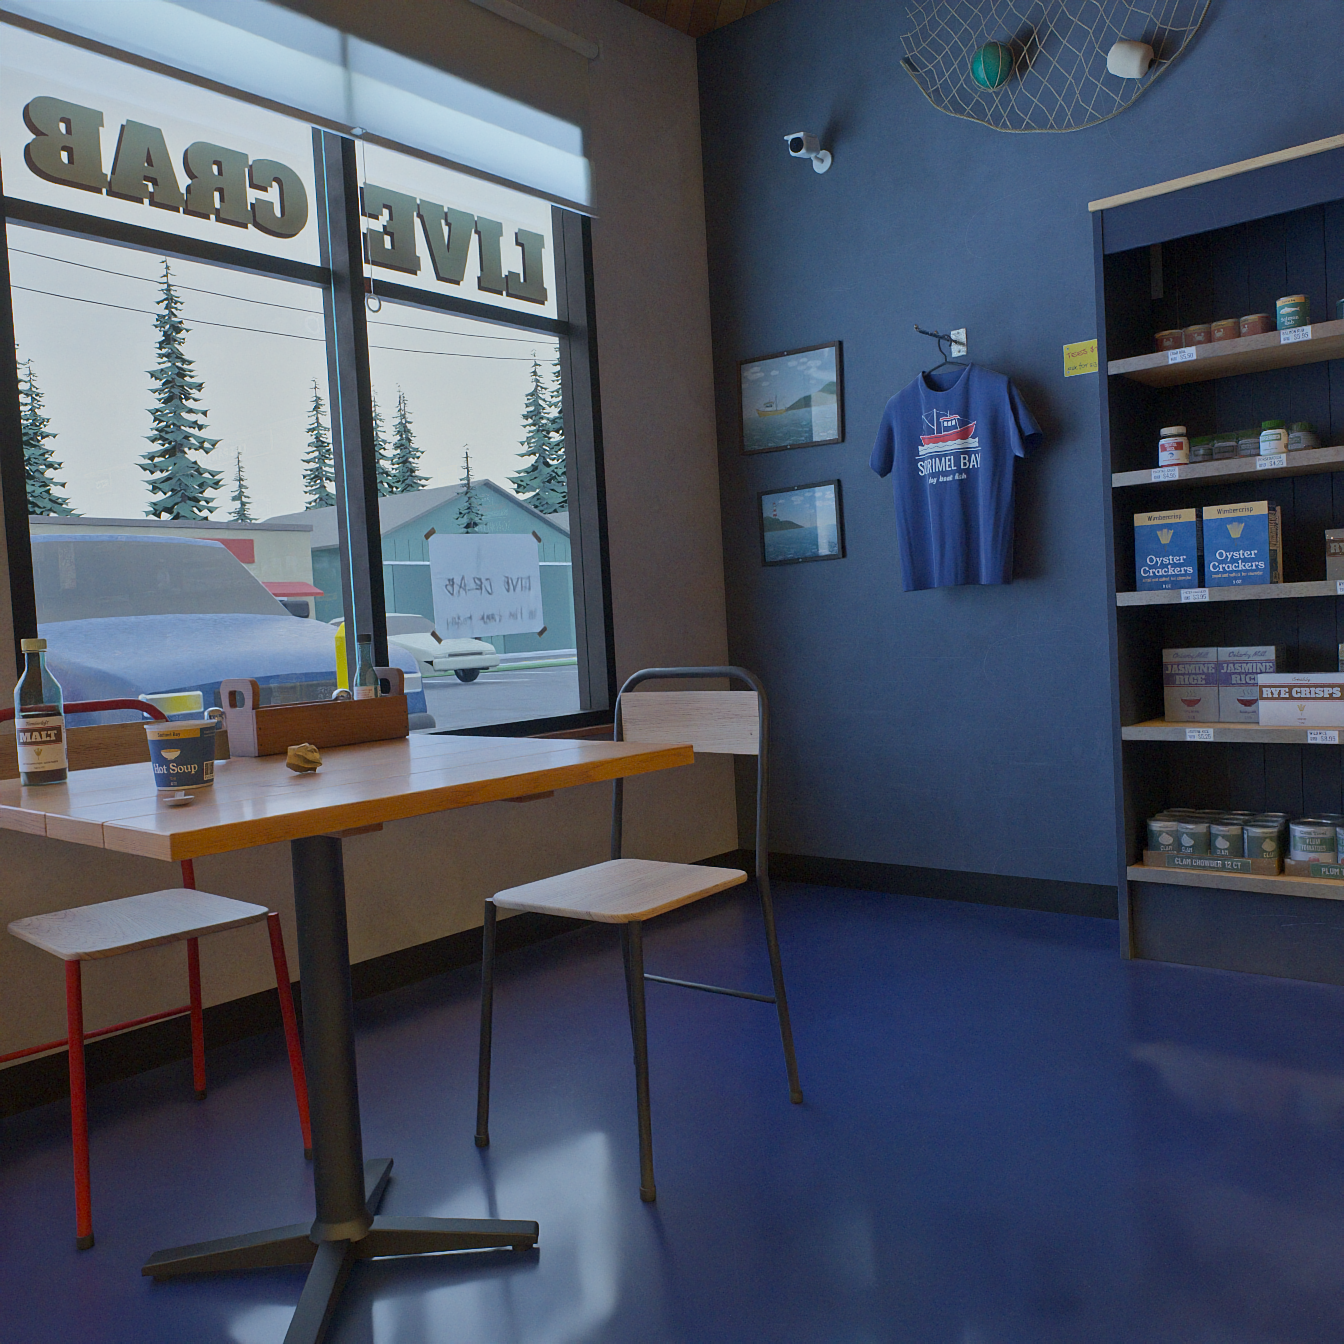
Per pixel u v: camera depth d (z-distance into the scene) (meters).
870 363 3.846
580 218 3.737
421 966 3.226
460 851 3.337
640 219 3.961
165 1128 2.323
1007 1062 2.425
